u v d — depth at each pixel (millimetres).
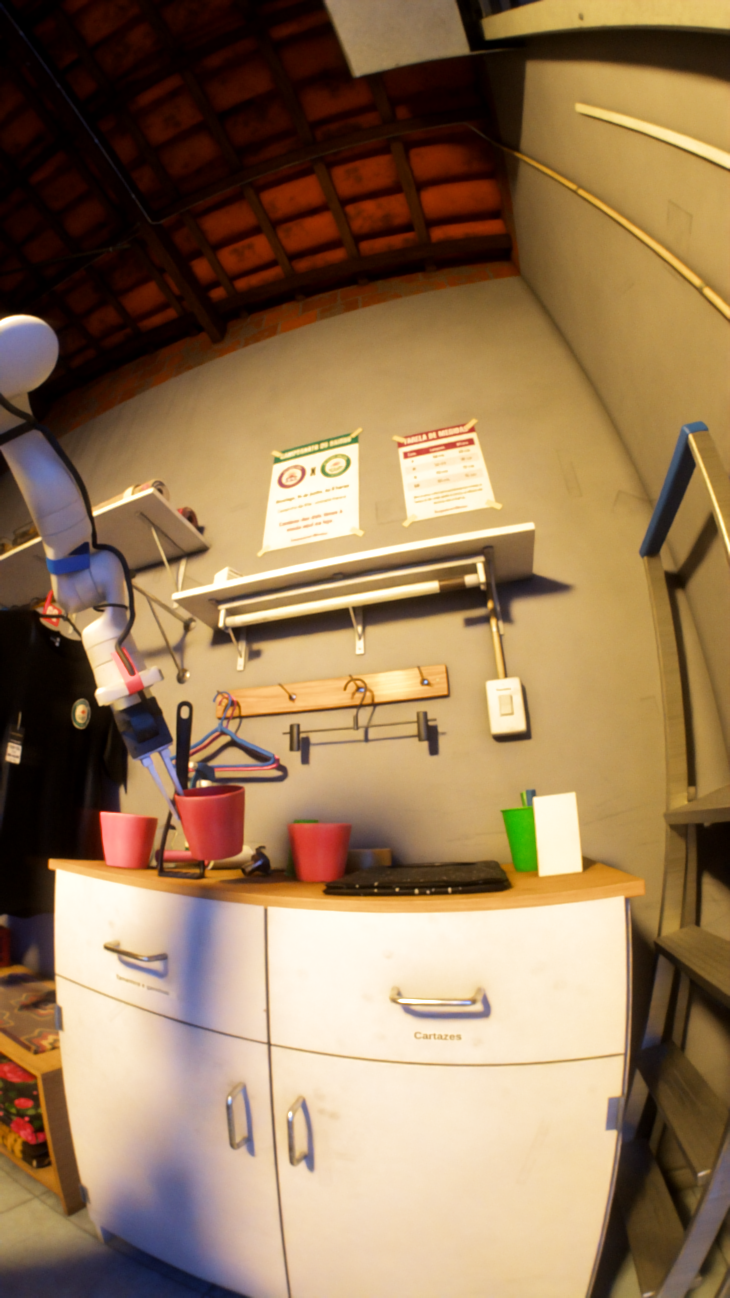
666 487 672
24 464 438
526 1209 251
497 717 904
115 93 858
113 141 1090
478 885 485
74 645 1124
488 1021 382
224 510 1451
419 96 995
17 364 347
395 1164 324
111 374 2400
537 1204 251
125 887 574
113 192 1203
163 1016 482
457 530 1141
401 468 1277
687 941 521
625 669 882
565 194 793
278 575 1007
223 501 1471
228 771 1086
